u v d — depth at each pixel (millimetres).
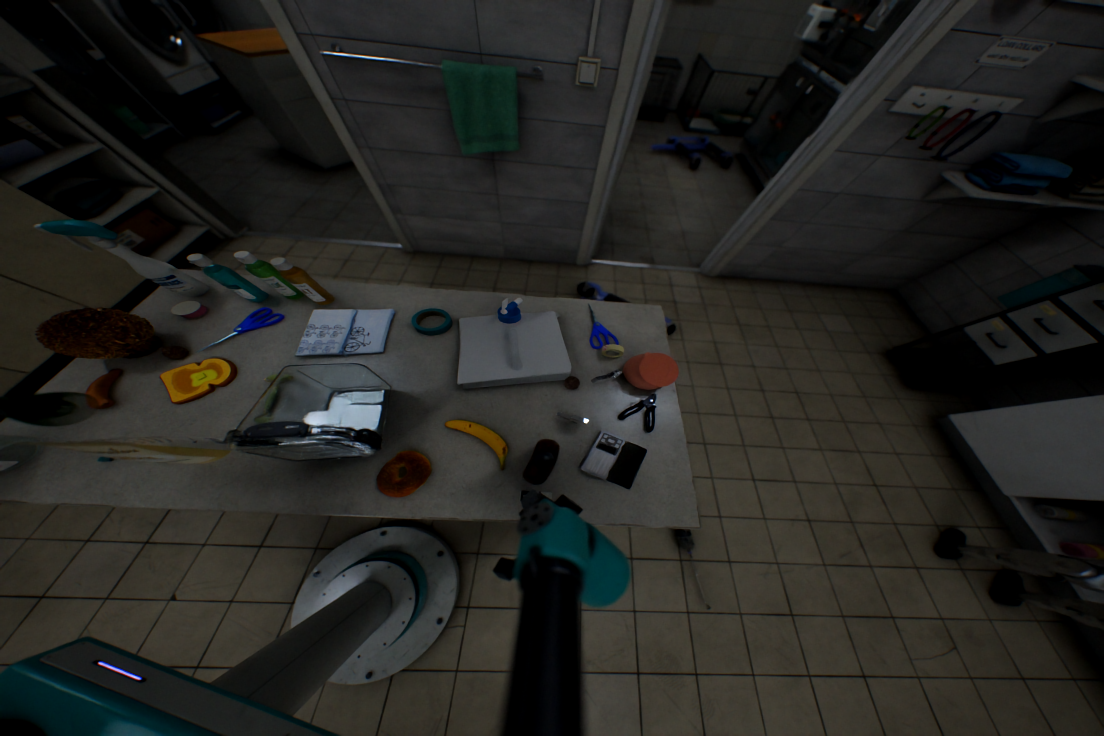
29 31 1284
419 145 1371
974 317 1790
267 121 2388
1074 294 1201
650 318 844
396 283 1871
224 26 2652
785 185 1478
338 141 2470
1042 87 1077
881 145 1284
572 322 814
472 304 822
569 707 179
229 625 974
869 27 1867
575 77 1109
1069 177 1286
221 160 2492
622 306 862
